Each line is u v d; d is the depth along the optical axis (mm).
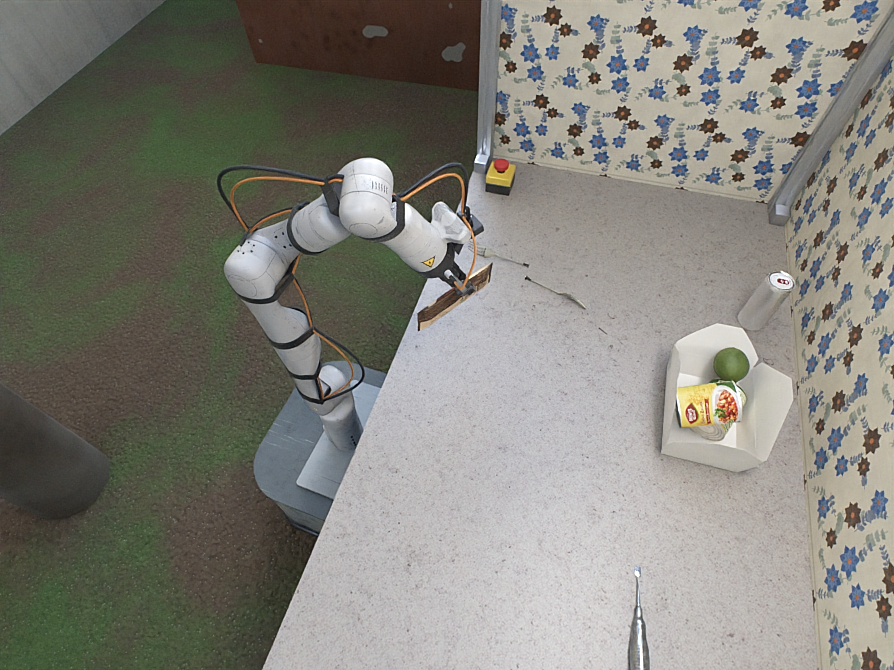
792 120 1221
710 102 1243
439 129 2824
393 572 915
